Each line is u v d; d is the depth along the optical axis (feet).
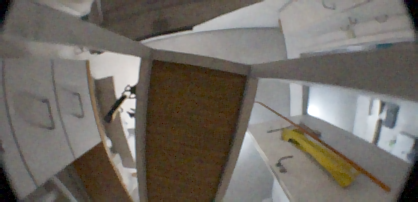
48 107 0.848
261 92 7.190
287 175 2.546
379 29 1.489
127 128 4.447
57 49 1.876
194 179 1.548
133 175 4.182
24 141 0.519
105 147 1.819
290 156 2.947
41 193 0.906
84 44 0.440
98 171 1.904
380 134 4.306
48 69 0.923
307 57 0.452
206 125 1.437
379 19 1.384
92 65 3.166
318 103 6.654
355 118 6.785
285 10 3.938
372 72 0.173
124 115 4.691
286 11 3.899
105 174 1.907
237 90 1.382
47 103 0.841
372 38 1.779
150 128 1.448
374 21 1.563
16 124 0.462
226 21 5.561
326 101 6.635
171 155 1.496
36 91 0.754
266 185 8.179
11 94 0.433
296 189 2.059
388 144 3.507
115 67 4.379
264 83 7.118
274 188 6.703
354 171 1.463
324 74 0.352
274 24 6.098
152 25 2.022
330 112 6.741
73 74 1.346
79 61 1.459
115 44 0.676
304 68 0.469
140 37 2.071
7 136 0.328
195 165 1.514
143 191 1.484
